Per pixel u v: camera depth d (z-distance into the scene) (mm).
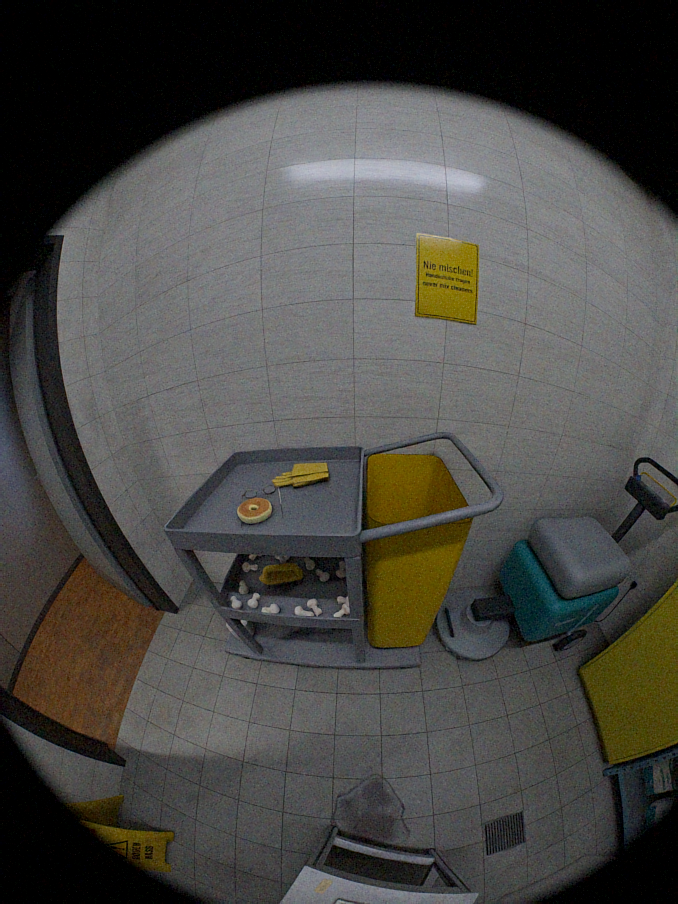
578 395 704
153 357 593
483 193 282
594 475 924
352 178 283
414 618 746
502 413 785
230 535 461
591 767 379
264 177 235
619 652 579
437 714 819
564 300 488
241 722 738
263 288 525
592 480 942
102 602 1050
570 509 1054
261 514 559
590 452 851
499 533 1140
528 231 348
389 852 260
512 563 1041
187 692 786
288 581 789
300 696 887
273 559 905
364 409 792
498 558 1255
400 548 545
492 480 492
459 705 841
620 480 933
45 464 502
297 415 798
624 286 346
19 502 542
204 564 1284
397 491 885
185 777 427
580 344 578
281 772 581
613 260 288
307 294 554
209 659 964
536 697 795
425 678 968
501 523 1101
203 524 560
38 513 777
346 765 640
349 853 289
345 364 700
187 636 1044
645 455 746
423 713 829
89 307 312
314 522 575
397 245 457
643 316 391
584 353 595
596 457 864
